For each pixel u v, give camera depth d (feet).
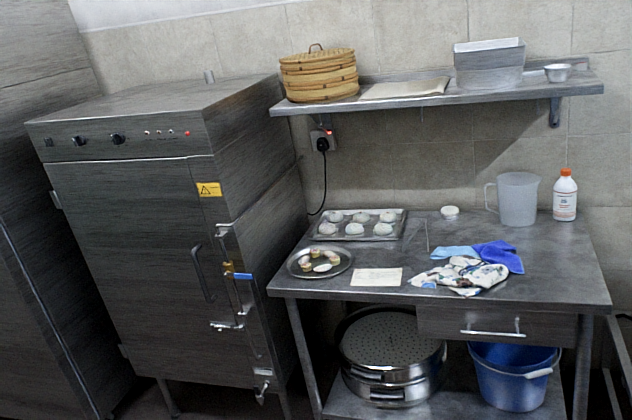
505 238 5.695
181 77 6.803
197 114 4.661
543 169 6.017
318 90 5.423
